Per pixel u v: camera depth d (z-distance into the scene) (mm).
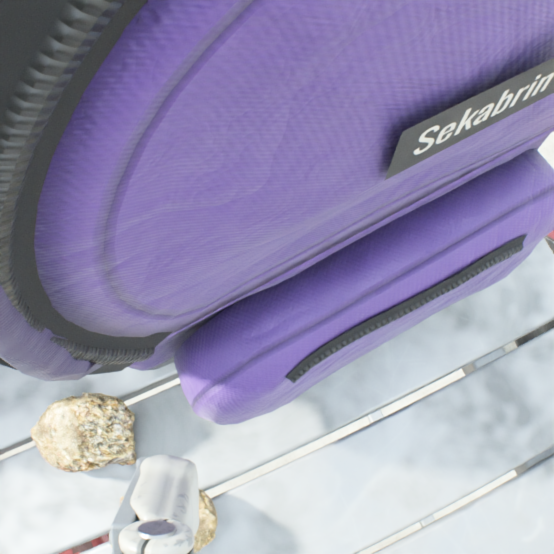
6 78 84
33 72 85
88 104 99
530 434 369
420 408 374
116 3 82
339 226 228
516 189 279
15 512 351
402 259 267
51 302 155
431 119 144
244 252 177
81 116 101
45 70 85
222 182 141
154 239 152
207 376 263
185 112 114
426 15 119
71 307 163
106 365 222
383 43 120
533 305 396
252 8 96
